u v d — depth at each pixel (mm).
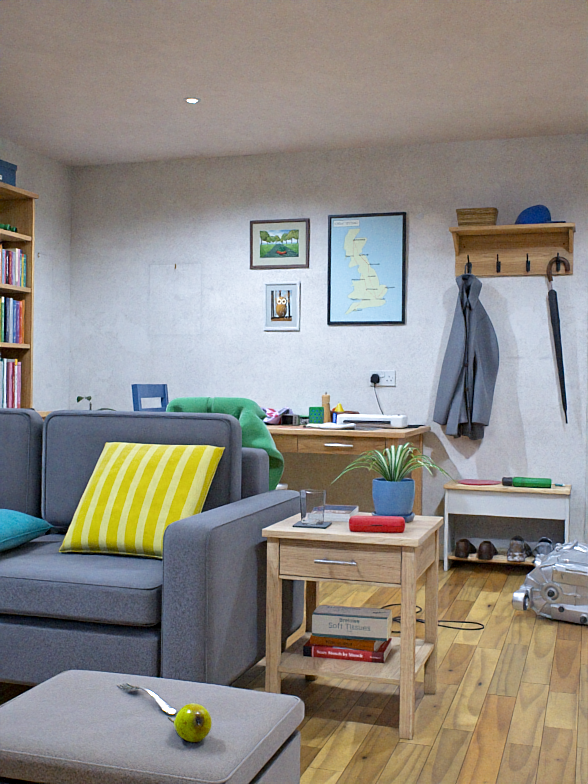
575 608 3784
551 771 2344
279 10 3339
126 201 5720
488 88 4187
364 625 2738
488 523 5056
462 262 5083
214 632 2426
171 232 5628
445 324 5129
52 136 5115
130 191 5712
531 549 4987
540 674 3130
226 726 1557
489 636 3594
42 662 2553
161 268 5648
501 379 5037
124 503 2803
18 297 4965
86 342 5801
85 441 3134
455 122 4738
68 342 5826
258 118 4713
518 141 5013
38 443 3251
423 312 5166
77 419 3165
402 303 5185
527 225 4802
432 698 2877
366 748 2476
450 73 3992
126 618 2458
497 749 2481
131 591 2456
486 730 2616
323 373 5338
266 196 5445
